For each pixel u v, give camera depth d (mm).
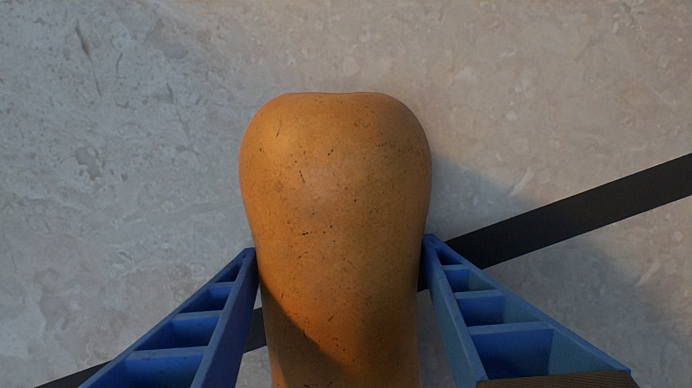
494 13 178
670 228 183
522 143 182
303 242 134
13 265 190
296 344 143
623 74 179
